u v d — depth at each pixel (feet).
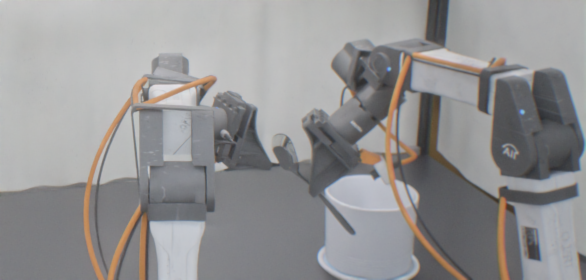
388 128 5.000
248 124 5.300
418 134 7.836
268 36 7.481
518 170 4.601
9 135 7.296
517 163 4.599
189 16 7.290
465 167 7.447
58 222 6.933
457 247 6.480
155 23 7.237
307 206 7.064
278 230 6.740
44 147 7.416
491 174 7.157
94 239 6.685
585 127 6.220
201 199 4.234
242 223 6.846
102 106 7.334
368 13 7.543
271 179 7.498
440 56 5.030
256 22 7.376
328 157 5.548
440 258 4.863
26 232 6.808
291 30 7.447
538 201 4.593
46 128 7.365
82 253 6.511
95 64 7.224
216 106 5.450
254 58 7.456
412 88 5.139
